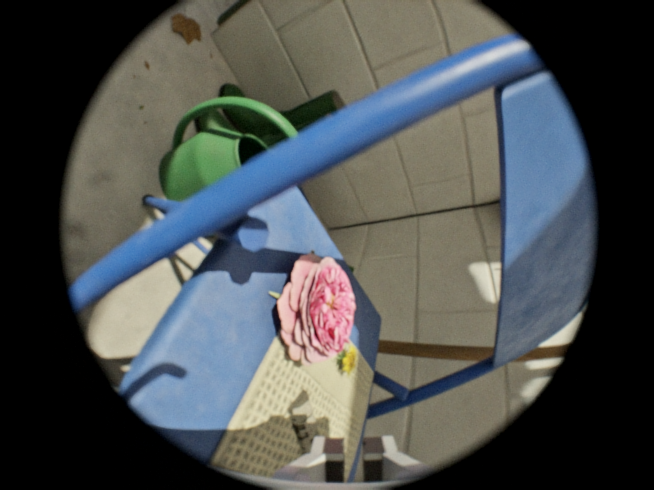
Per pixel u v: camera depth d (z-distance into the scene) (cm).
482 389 47.9
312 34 64.7
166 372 11.8
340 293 21.8
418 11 54.0
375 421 53.1
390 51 62.9
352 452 26.5
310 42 66.4
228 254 17.0
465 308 64.0
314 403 22.1
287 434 18.2
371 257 95.1
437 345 43.7
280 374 19.0
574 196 13.9
